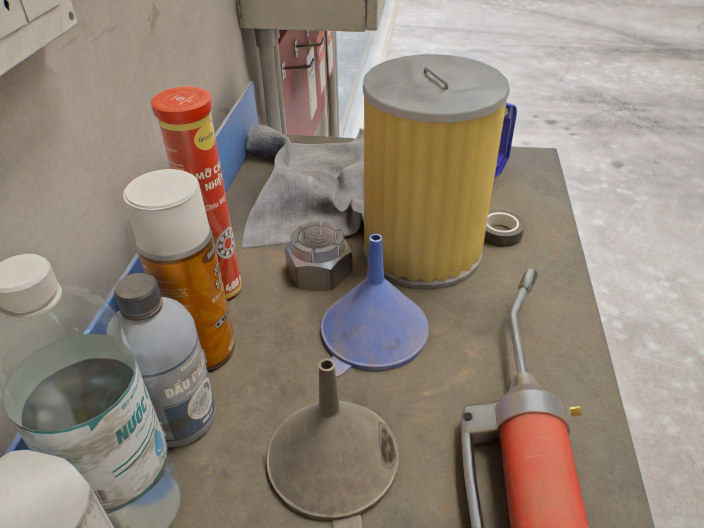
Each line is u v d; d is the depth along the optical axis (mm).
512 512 447
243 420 556
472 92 583
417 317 625
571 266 721
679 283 1966
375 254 567
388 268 700
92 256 573
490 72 619
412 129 573
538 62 3439
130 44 615
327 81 1642
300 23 928
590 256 2079
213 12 834
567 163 2565
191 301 537
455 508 488
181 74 744
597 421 550
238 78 961
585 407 563
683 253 2086
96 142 565
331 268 673
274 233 777
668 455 1478
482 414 523
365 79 610
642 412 1577
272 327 648
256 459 524
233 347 617
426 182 606
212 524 480
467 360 609
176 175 508
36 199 484
